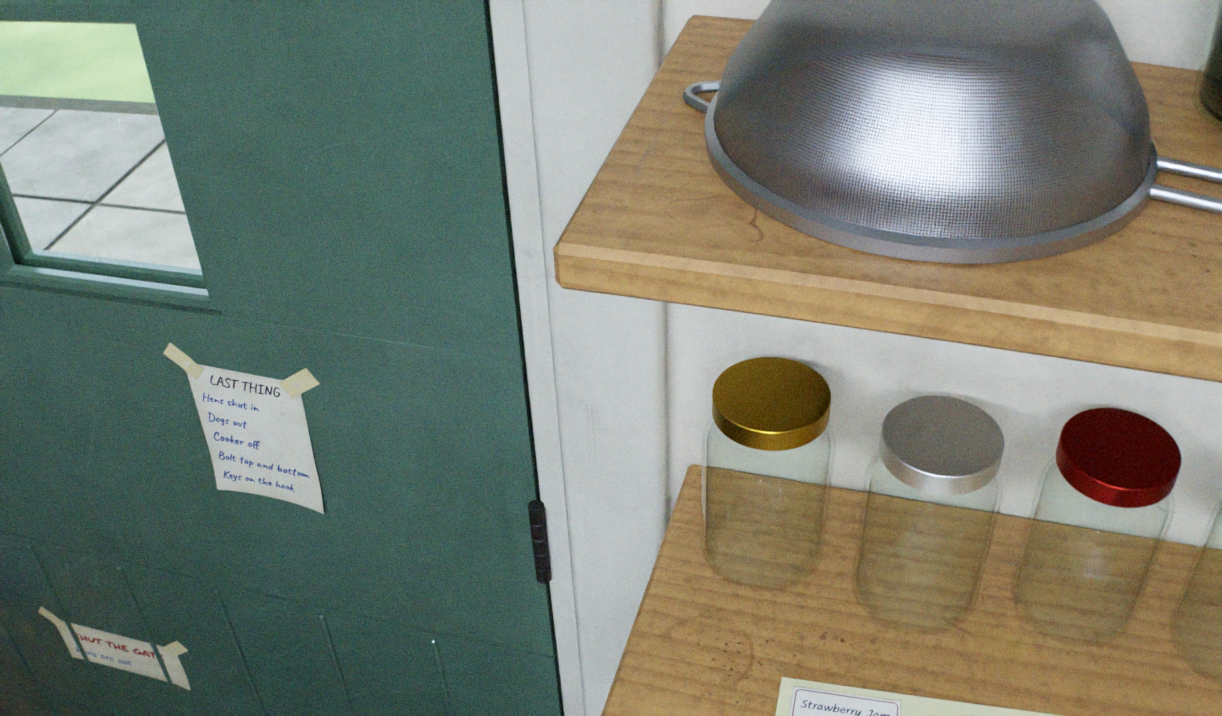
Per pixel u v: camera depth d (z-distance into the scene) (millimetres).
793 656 668
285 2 656
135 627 1147
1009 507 742
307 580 1007
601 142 637
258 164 736
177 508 996
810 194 457
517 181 689
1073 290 404
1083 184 412
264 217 763
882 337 689
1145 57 542
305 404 866
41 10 709
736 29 576
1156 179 459
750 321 709
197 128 731
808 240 433
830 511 751
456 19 635
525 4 598
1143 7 527
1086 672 648
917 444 616
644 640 682
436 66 657
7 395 967
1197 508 699
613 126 628
